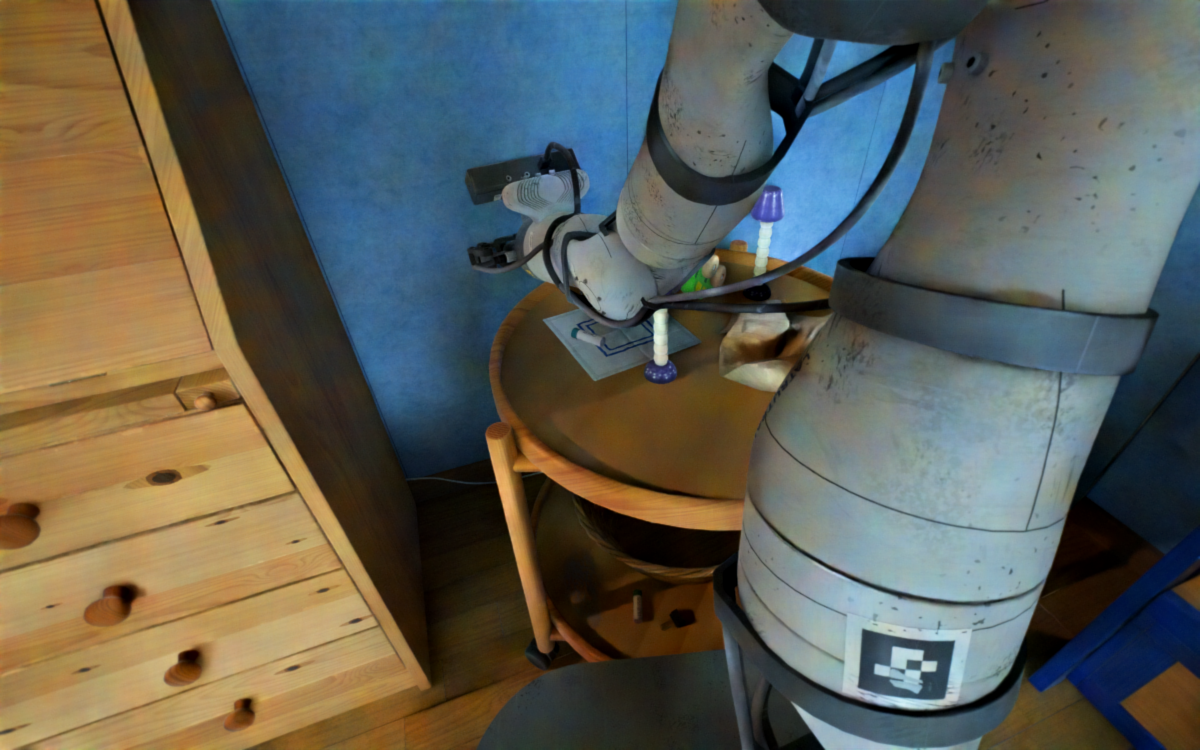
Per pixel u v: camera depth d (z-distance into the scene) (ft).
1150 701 2.368
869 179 3.675
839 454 0.490
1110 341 0.395
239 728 2.348
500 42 2.472
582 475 1.711
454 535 3.676
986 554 0.445
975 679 0.499
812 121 3.264
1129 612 2.293
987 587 0.456
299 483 1.831
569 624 2.658
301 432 1.832
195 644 2.107
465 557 3.536
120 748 2.316
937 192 0.515
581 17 2.525
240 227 1.735
